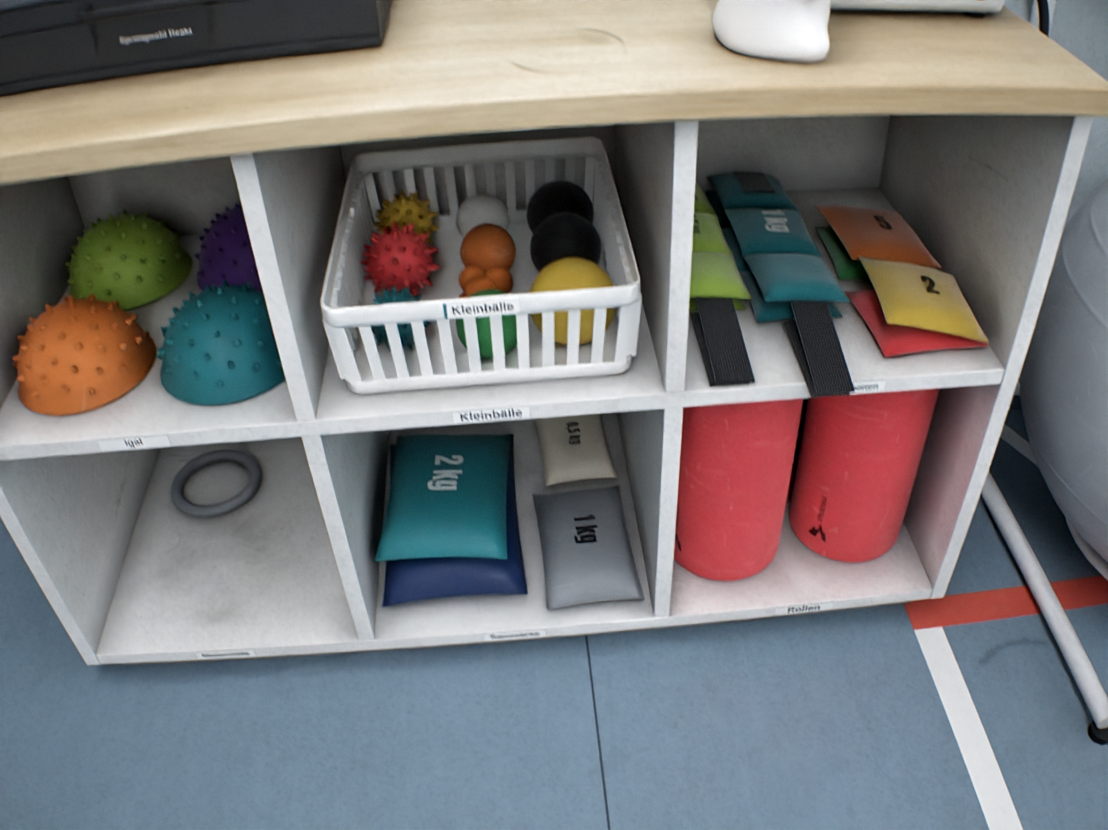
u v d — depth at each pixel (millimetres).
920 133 1116
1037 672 1176
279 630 1183
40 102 798
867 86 741
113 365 968
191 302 974
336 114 725
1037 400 1111
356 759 1128
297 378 906
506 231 1091
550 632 1184
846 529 1195
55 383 945
